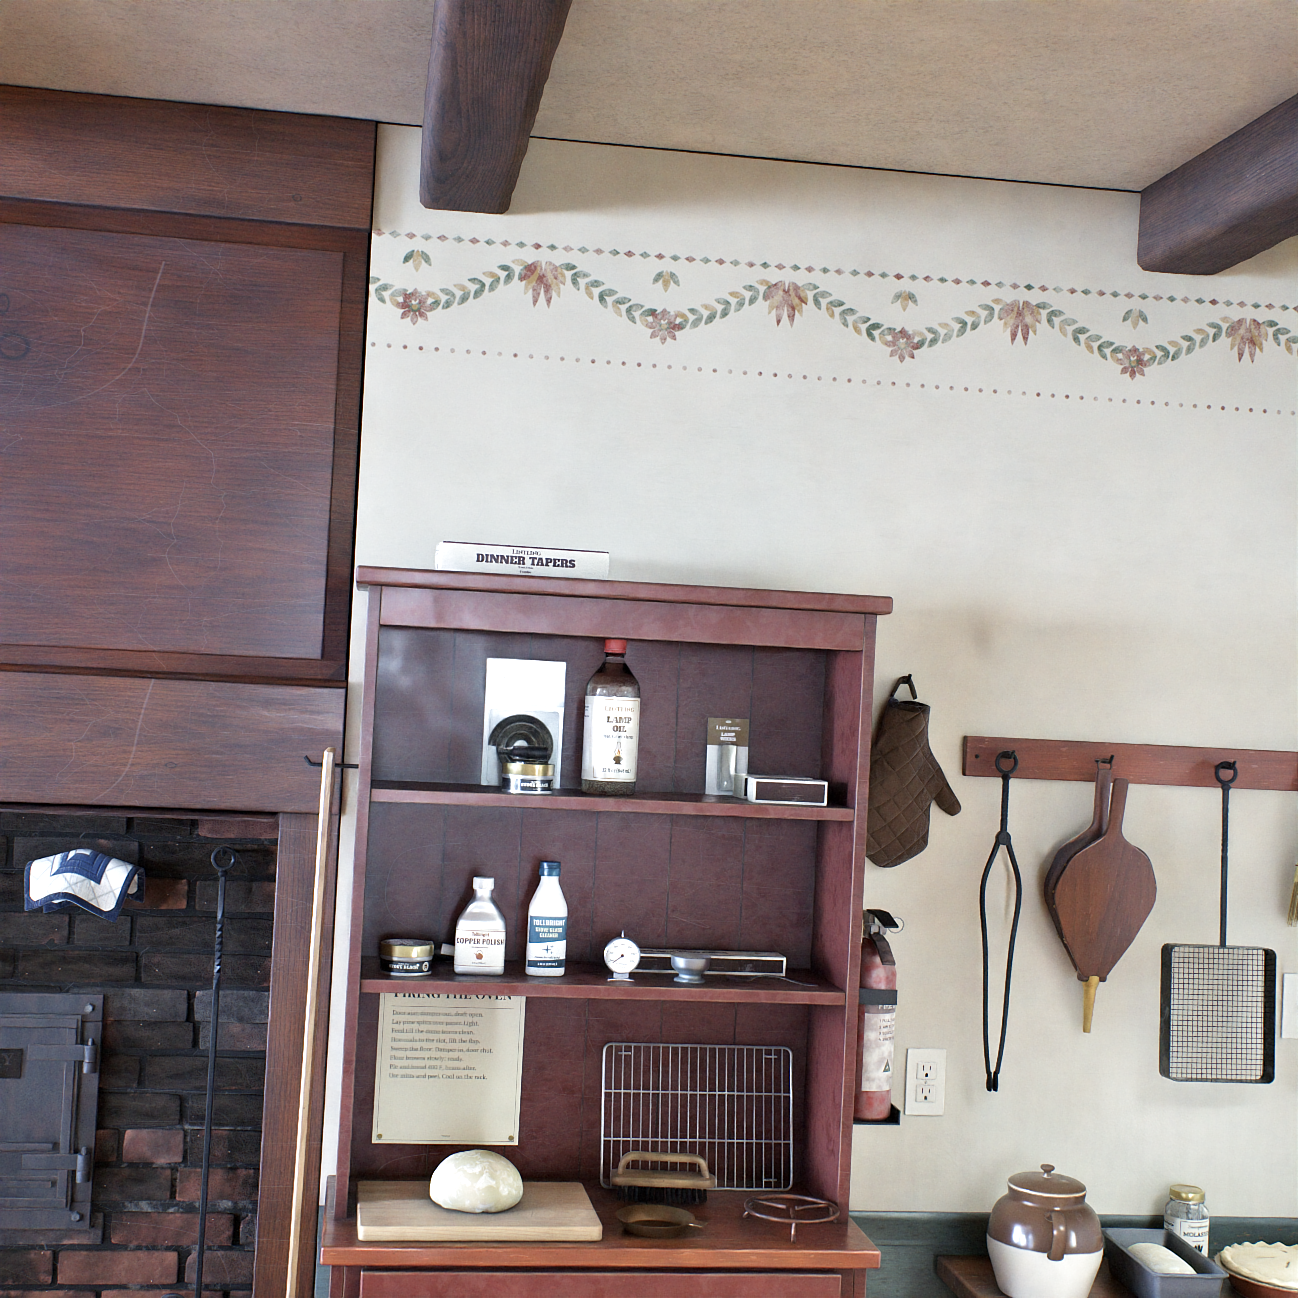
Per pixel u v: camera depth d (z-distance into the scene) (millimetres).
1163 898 3314
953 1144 3252
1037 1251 2964
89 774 3038
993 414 3279
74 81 3006
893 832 3198
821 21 2559
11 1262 3139
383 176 3132
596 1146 3144
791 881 3198
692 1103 3169
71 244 3052
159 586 3065
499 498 3153
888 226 3256
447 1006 3109
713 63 2751
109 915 3084
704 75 2807
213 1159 3186
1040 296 3294
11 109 3034
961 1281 3096
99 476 3053
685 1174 3035
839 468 3237
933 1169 3246
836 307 3240
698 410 3203
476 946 2945
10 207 3048
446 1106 3106
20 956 3150
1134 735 3308
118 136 3057
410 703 3109
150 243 3070
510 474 3156
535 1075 3131
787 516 3223
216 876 3199
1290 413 3359
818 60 2717
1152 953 3309
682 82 2845
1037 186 3296
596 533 3176
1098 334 3308
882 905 3240
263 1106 3090
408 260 3137
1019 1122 3270
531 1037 3131
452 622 2877
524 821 3134
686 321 3202
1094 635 3300
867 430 3245
